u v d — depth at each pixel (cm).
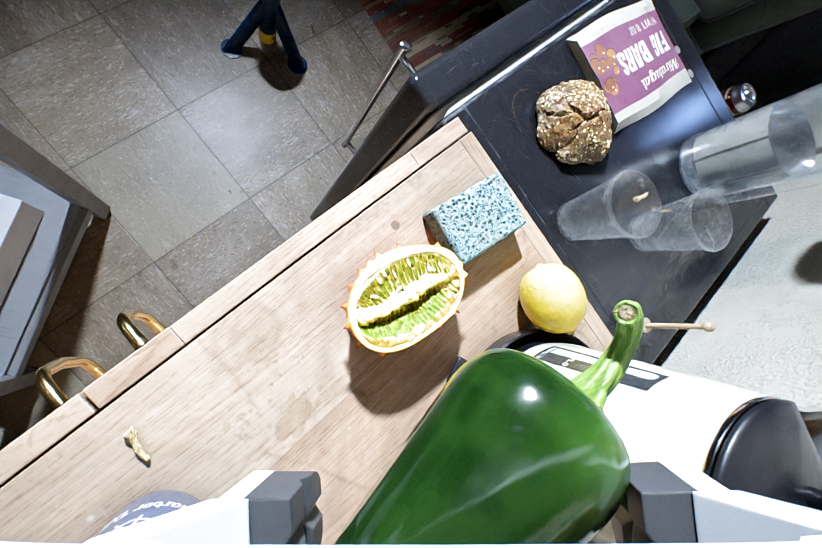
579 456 6.6
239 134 120.2
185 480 31.1
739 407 23.0
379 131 60.4
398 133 57.0
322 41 131.6
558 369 33.8
